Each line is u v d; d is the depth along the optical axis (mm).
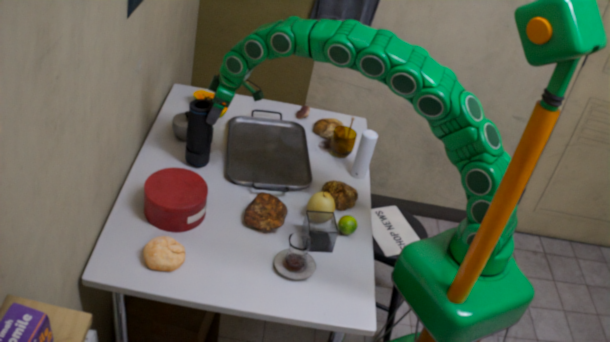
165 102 1979
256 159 1817
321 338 2237
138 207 1544
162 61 1866
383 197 2902
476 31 2355
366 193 1797
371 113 2617
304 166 1838
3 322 772
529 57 998
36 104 913
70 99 1078
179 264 1391
